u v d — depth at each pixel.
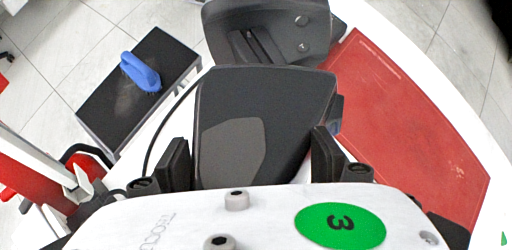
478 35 1.222
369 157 0.452
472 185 0.404
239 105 0.150
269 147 0.145
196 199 0.087
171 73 0.936
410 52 0.475
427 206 0.418
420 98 0.452
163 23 1.545
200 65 0.974
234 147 0.146
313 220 0.065
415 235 0.056
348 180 0.099
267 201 0.078
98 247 0.074
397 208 0.066
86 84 1.546
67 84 1.570
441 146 0.429
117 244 0.073
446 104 0.443
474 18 1.247
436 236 0.055
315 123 0.146
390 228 0.059
